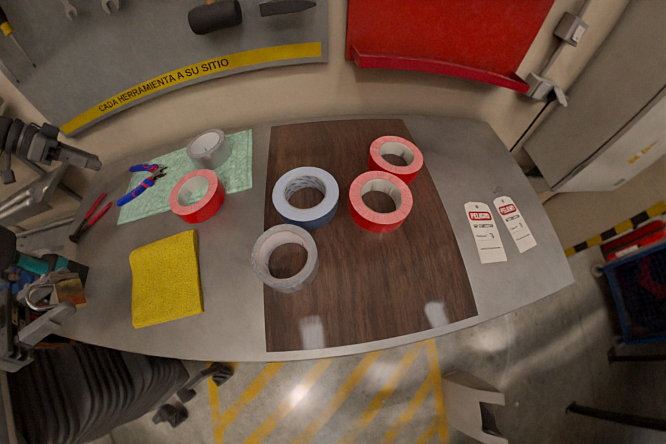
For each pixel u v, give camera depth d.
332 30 0.327
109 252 0.347
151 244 0.339
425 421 0.848
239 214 0.390
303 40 0.329
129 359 0.507
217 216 0.388
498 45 0.316
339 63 0.400
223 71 0.357
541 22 0.232
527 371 0.910
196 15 0.207
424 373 0.977
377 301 0.320
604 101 0.282
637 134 0.238
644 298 0.626
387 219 0.341
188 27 0.250
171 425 0.708
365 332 0.299
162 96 0.375
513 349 0.989
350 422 0.867
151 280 0.316
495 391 0.617
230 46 0.311
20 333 0.087
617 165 0.390
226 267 0.343
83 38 0.166
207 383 0.929
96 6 0.133
